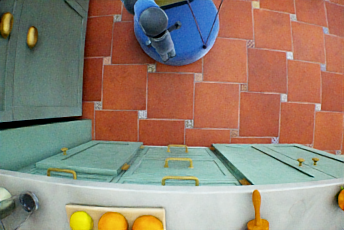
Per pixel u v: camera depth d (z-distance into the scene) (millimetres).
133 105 1336
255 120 1328
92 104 1340
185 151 1083
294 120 1323
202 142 1343
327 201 442
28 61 704
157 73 1321
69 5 968
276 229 448
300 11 1273
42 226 458
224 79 1316
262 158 872
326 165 706
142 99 1332
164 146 1237
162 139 1346
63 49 973
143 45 1172
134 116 1340
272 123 1327
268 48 1297
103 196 449
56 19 866
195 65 1314
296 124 1325
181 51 1133
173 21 1122
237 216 446
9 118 608
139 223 409
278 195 442
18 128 636
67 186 449
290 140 1332
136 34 1170
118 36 1310
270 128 1330
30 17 672
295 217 445
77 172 662
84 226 411
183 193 445
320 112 1316
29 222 459
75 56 1118
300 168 669
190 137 1342
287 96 1316
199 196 445
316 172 609
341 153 1331
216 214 447
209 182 626
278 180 560
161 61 1243
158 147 1200
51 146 856
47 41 820
